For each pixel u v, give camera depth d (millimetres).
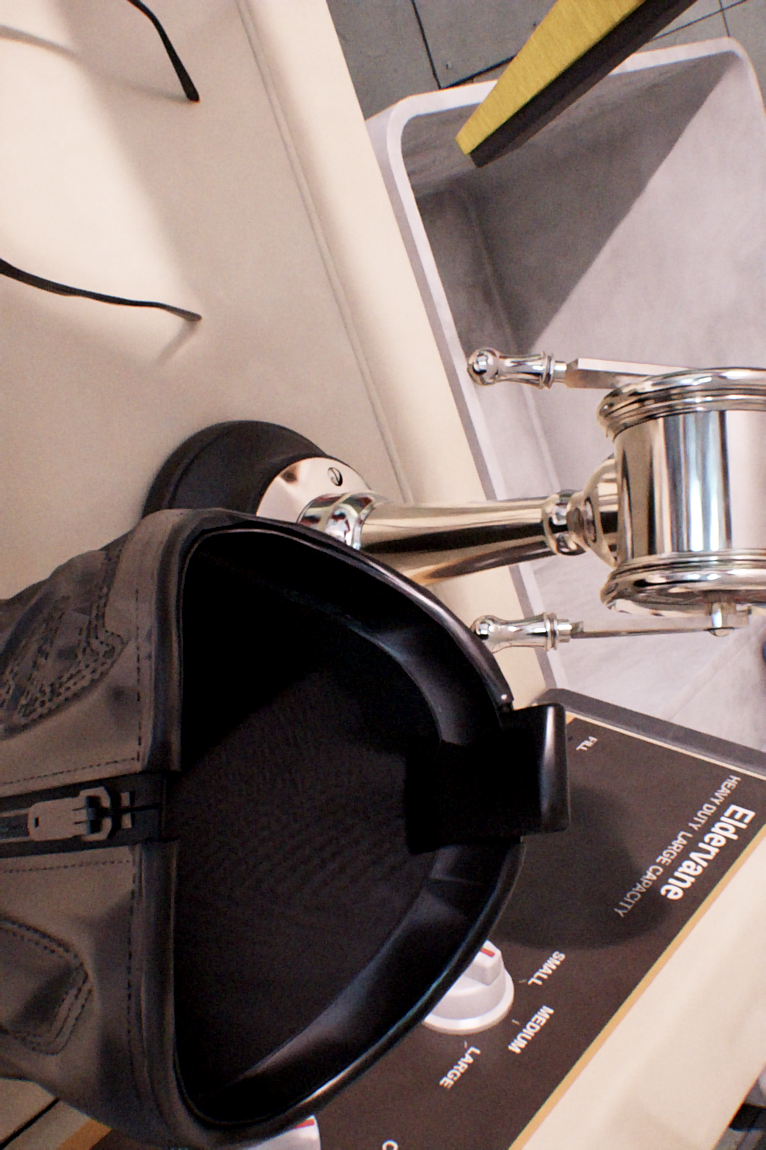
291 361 653
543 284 1394
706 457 430
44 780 249
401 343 747
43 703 260
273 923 321
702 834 677
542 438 1463
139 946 222
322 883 317
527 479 1439
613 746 753
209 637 328
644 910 626
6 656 281
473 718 292
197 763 344
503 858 287
